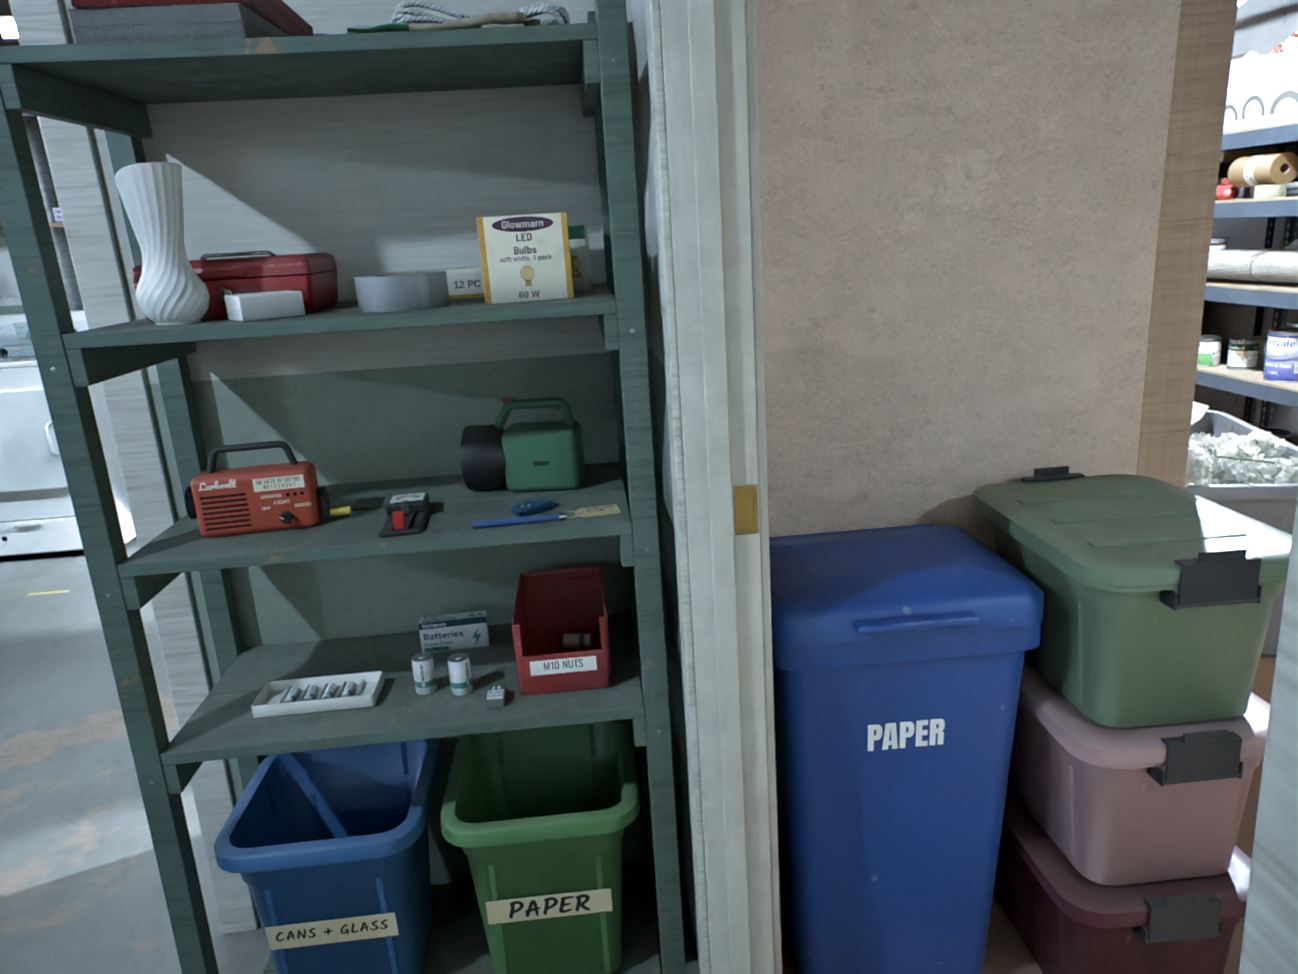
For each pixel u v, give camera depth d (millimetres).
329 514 1445
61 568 4227
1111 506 1565
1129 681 1380
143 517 1665
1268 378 3719
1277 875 165
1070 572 1365
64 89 1251
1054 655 1517
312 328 1244
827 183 1613
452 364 1646
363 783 1785
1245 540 1380
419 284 1287
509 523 1368
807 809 1503
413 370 1643
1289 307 3551
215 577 1667
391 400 1654
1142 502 1576
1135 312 1717
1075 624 1431
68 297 4747
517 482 1532
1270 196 3636
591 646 1638
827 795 1496
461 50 1196
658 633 1402
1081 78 1600
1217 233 4618
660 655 1412
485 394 1664
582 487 1550
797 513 1771
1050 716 1463
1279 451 2325
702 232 1161
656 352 1568
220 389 1627
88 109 1308
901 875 1560
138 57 1144
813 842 1524
